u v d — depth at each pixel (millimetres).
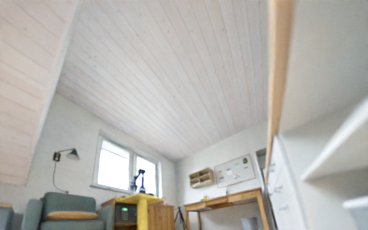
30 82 733
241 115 2131
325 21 211
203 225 2724
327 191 433
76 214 997
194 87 1610
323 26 218
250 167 2302
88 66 1238
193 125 2265
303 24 217
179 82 1529
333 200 419
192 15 974
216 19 1007
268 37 1142
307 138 489
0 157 867
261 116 2181
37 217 798
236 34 1116
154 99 1713
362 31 222
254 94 1764
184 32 1081
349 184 399
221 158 2700
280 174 676
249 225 1797
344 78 322
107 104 1692
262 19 1012
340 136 218
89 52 1128
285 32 240
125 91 1557
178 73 1428
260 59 1335
